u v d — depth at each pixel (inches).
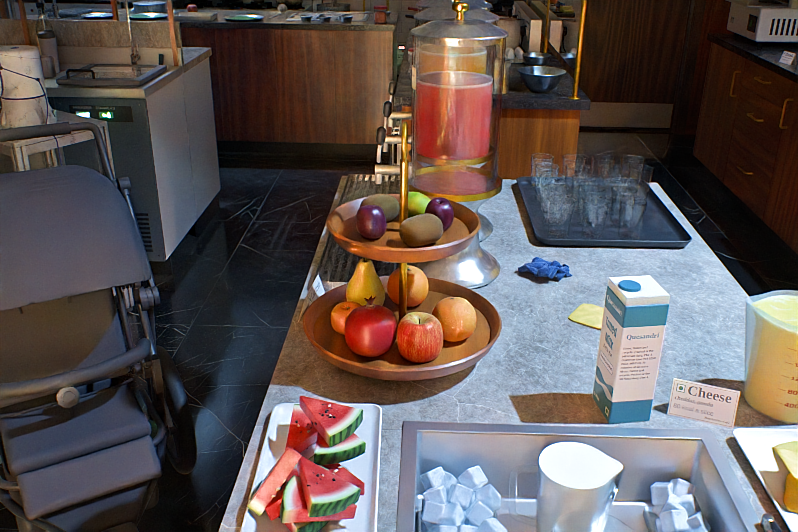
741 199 176.12
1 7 146.81
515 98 126.32
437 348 48.85
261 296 139.45
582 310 59.33
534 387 50.00
